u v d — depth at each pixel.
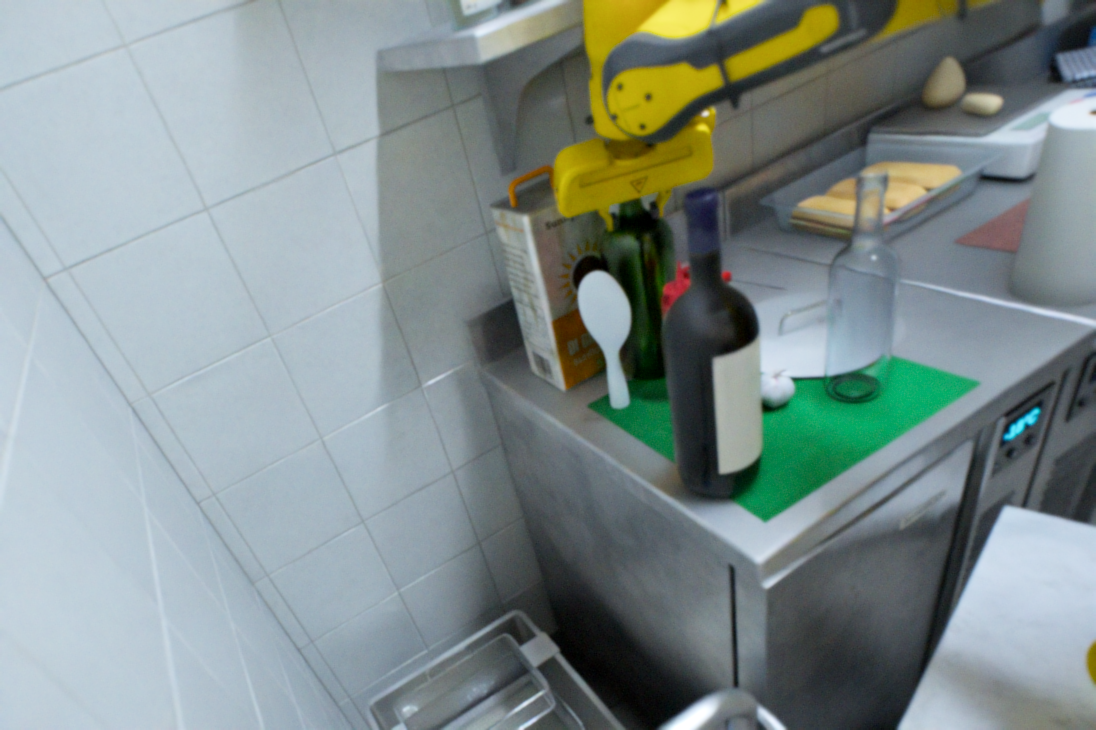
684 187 1.268
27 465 0.467
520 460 1.269
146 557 0.637
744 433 0.728
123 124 0.833
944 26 1.388
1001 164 1.188
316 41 0.887
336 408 1.145
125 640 0.469
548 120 1.085
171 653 0.553
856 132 1.363
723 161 1.283
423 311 1.138
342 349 1.102
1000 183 1.200
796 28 0.512
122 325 0.935
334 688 1.437
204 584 0.825
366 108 0.953
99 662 0.408
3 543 0.370
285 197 0.958
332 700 1.434
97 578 0.482
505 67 0.945
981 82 1.468
